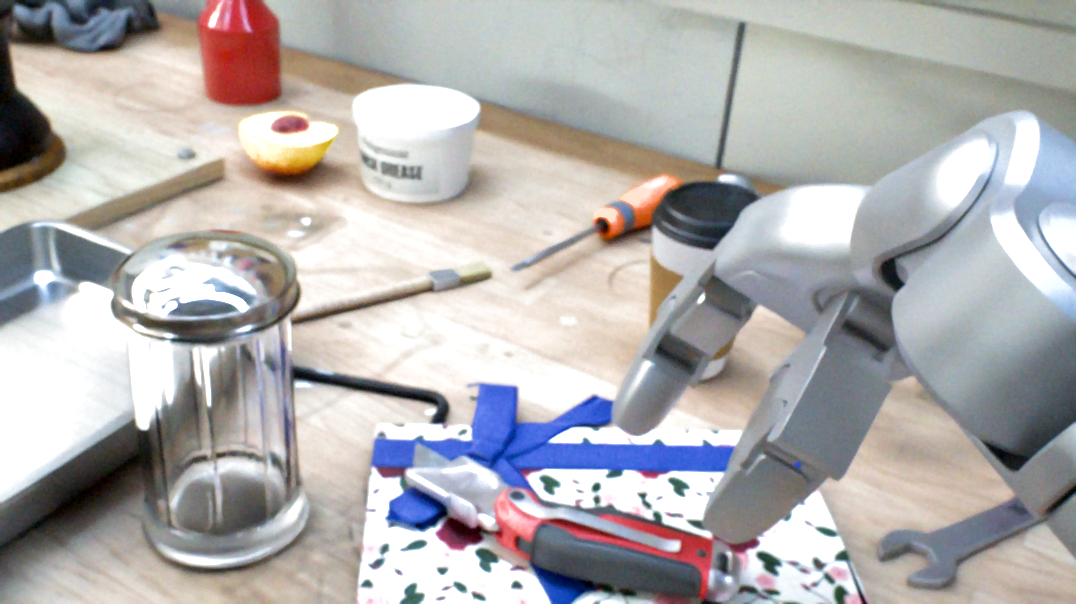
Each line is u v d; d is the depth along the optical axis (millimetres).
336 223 787
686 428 593
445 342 654
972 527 528
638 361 445
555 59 994
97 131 863
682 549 456
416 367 628
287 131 835
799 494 360
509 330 671
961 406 255
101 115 894
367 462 548
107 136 855
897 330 269
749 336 684
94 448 493
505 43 1017
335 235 770
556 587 460
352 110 996
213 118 954
